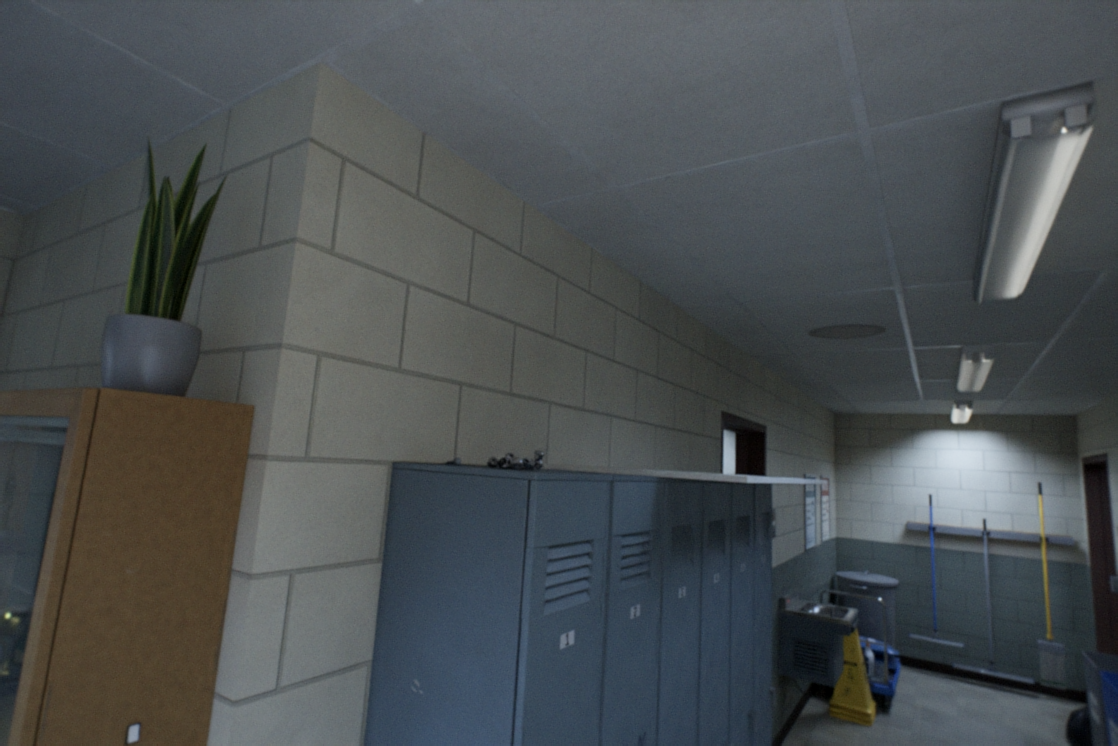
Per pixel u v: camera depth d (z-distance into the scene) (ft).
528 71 3.769
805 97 3.856
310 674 3.575
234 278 3.933
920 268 6.778
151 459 3.068
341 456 3.814
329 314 3.775
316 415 3.671
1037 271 6.647
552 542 3.592
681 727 5.218
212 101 4.302
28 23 3.611
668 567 5.095
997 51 3.347
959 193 4.991
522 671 3.326
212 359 3.917
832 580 20.465
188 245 3.710
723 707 6.208
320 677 3.632
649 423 7.913
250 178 4.037
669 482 5.184
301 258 3.621
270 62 3.838
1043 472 18.652
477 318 5.000
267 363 3.548
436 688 3.618
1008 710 16.374
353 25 3.456
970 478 19.648
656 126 4.288
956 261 6.500
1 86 4.295
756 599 7.444
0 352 6.484
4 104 4.531
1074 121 3.548
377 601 4.016
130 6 3.415
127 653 2.949
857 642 15.432
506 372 5.313
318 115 3.757
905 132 4.172
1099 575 17.095
